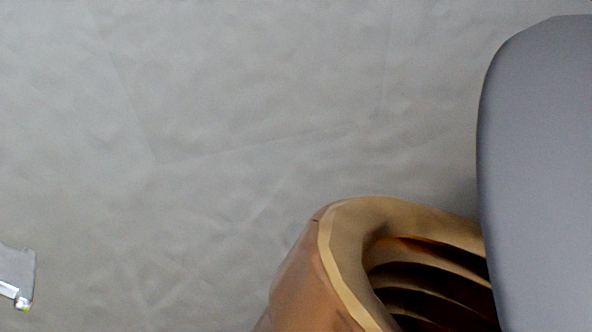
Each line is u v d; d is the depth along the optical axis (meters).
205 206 0.096
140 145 0.094
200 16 0.091
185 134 0.094
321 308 0.074
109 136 0.094
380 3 0.092
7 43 0.091
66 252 0.097
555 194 0.060
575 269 0.059
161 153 0.095
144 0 0.091
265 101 0.094
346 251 0.079
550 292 0.058
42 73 0.092
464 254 0.093
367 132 0.095
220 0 0.091
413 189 0.097
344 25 0.092
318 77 0.093
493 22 0.092
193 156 0.095
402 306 0.093
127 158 0.095
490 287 0.094
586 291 0.058
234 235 0.097
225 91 0.093
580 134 0.062
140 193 0.096
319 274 0.076
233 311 0.099
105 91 0.093
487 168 0.063
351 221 0.083
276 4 0.091
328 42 0.092
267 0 0.091
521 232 0.060
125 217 0.096
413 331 0.095
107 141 0.094
